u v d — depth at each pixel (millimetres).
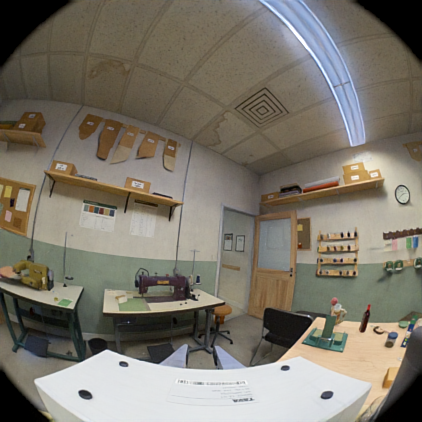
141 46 628
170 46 695
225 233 3789
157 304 1194
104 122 1377
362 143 1328
